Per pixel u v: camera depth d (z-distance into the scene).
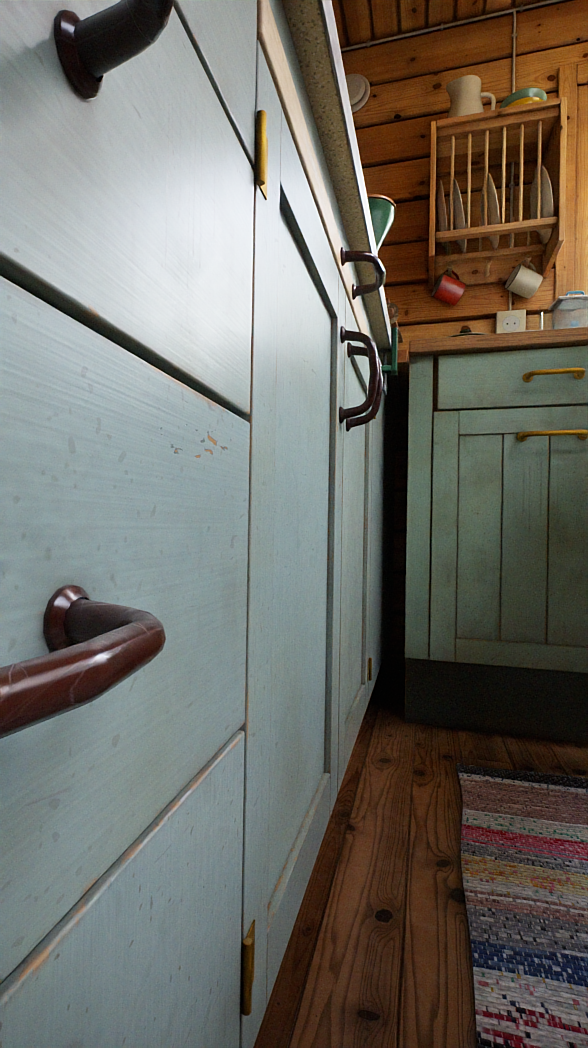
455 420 1.209
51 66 0.153
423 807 0.900
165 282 0.221
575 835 0.815
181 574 0.240
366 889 0.695
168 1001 0.234
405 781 0.992
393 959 0.583
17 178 0.142
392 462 1.662
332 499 0.639
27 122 0.145
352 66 1.862
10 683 0.085
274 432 0.382
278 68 0.370
